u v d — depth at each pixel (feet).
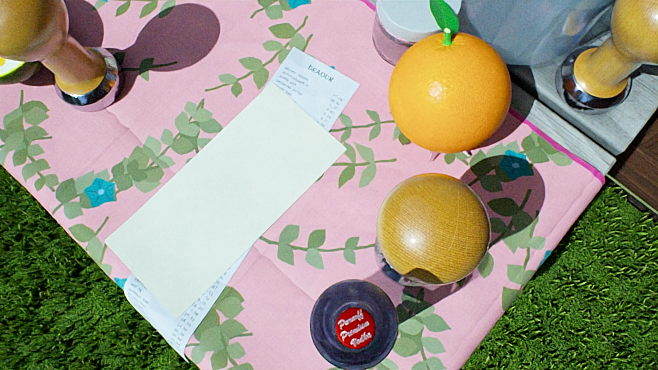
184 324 1.093
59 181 1.191
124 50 1.282
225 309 1.110
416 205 0.769
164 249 1.145
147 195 1.183
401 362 1.067
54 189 1.183
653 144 3.124
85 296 3.603
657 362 3.348
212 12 1.299
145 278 1.121
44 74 1.273
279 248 1.140
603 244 3.557
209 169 1.189
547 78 1.222
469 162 1.174
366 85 1.232
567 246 3.533
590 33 1.248
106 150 1.215
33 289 3.630
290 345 1.087
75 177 1.196
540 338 3.382
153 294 1.110
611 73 1.068
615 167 3.545
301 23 1.282
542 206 1.137
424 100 0.982
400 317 1.093
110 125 1.231
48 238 3.647
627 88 1.153
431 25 1.074
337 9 1.288
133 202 1.180
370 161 1.184
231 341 1.089
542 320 3.445
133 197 1.183
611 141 1.179
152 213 1.170
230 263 1.132
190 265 1.134
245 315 1.106
